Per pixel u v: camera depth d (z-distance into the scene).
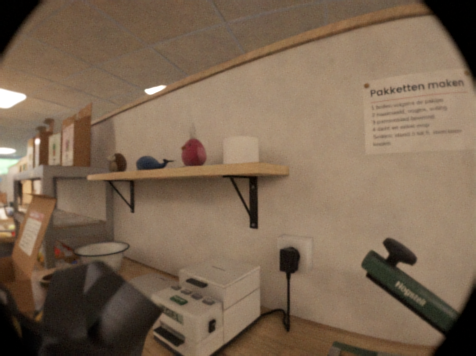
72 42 1.485
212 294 0.429
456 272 0.347
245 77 0.620
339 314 0.474
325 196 0.497
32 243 0.568
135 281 0.691
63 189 1.538
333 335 0.446
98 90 2.385
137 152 0.938
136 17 1.309
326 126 0.494
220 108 0.673
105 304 0.151
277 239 0.520
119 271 0.815
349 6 1.206
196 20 1.375
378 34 0.423
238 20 1.375
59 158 1.106
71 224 0.961
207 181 0.704
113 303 0.153
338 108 0.478
